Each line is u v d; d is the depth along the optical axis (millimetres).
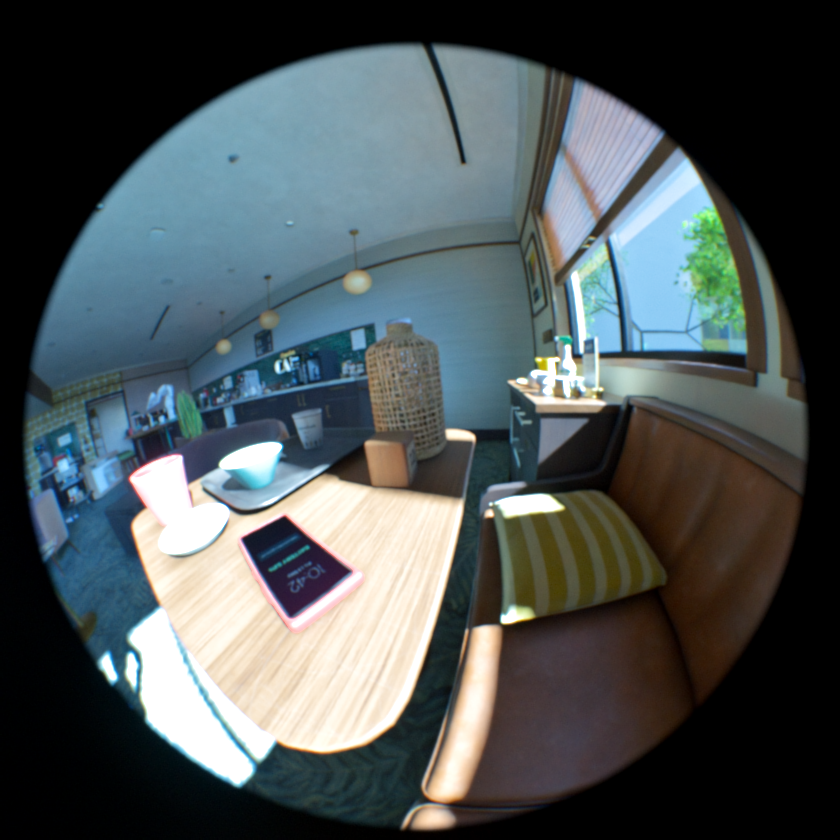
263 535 205
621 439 524
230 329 3459
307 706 59
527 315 2097
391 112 416
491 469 1930
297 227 1560
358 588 159
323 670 87
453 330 2400
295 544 194
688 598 131
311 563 170
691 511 201
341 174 975
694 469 211
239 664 73
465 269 2119
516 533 445
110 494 1539
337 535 229
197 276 1564
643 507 356
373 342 2707
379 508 277
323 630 118
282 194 999
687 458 236
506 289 2069
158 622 384
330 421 2552
